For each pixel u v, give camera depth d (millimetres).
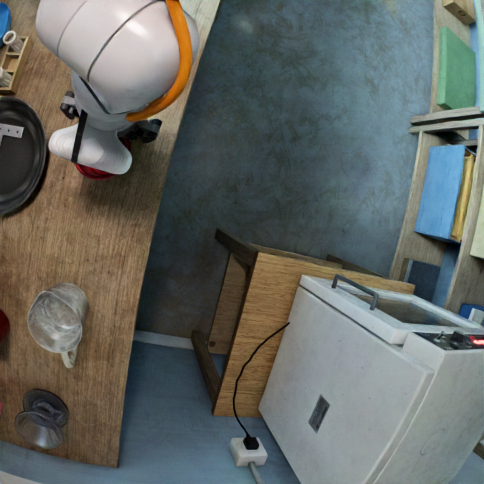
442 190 1484
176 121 537
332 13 1452
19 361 525
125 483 582
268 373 994
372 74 1570
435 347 478
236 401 983
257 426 967
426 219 1574
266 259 926
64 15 121
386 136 1650
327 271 985
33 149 476
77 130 266
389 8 1533
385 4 1522
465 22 1485
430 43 1650
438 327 631
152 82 152
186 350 1419
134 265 560
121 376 585
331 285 869
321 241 1640
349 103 1561
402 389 484
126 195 537
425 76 1671
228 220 1499
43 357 538
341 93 1540
